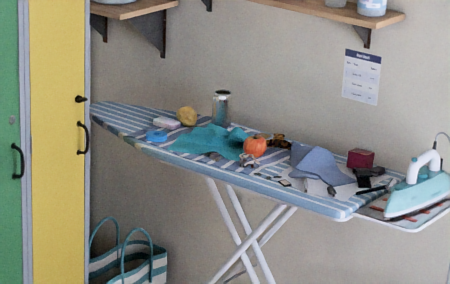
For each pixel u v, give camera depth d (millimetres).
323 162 3480
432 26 3358
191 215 4156
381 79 3512
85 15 3562
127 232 4387
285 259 3936
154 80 4096
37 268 3680
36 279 3690
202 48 3920
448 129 3414
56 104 3558
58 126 3591
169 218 4229
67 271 3805
